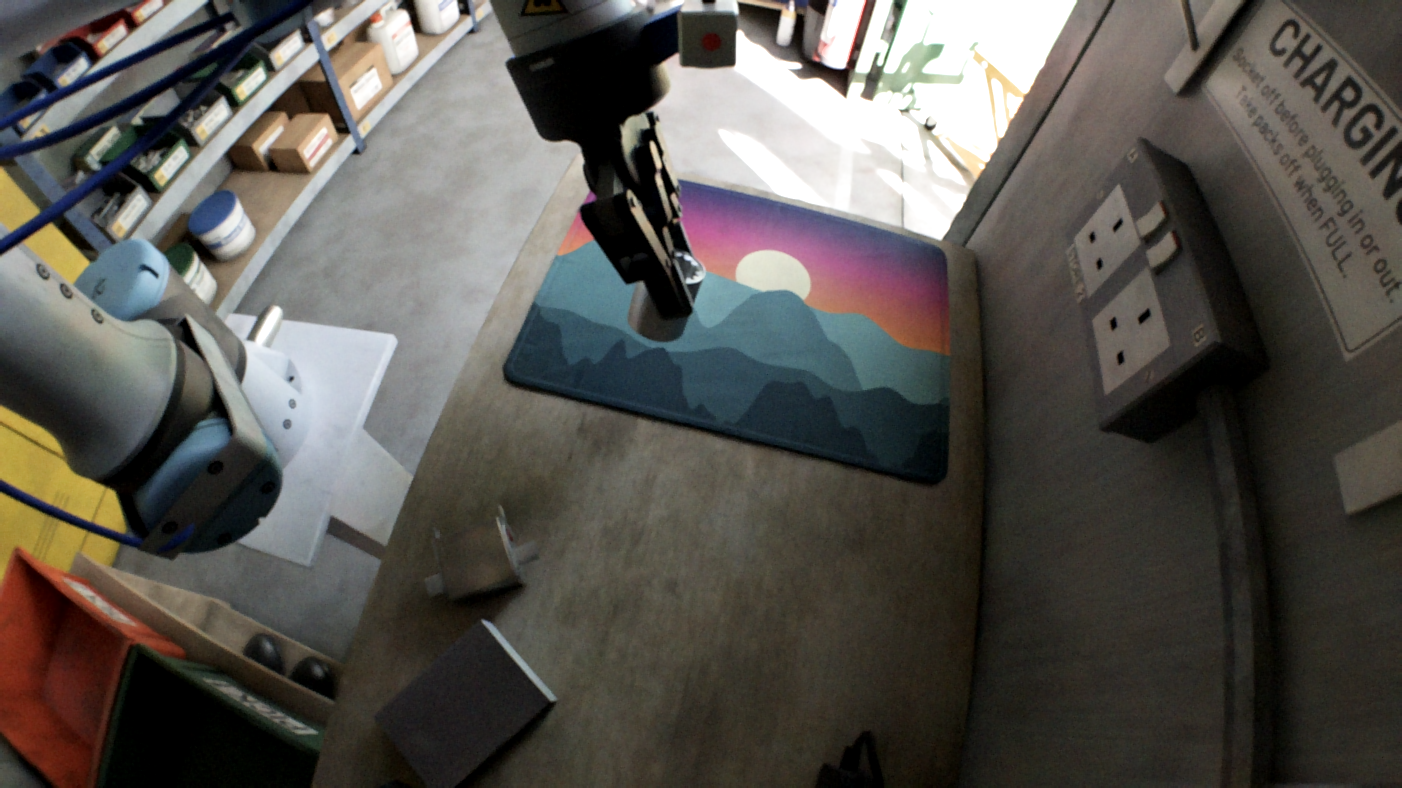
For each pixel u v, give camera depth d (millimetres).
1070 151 369
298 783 572
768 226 517
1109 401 240
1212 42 195
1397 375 107
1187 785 156
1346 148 125
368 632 335
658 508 394
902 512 408
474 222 1654
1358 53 109
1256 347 174
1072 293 350
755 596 373
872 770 308
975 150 1949
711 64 209
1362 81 110
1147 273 221
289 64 1276
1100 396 248
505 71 2051
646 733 328
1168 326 202
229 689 555
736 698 343
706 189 533
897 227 540
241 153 1521
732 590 374
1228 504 167
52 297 135
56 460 858
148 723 493
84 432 164
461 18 2103
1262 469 168
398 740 286
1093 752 220
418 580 355
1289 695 126
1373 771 81
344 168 1744
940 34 1803
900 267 512
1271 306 172
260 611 1096
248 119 1212
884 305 489
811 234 518
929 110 2111
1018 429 396
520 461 399
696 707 338
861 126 2058
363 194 1688
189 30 145
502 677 312
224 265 1406
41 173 646
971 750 330
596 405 424
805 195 1825
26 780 363
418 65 1914
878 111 2127
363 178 1723
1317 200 144
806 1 2195
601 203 242
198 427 219
